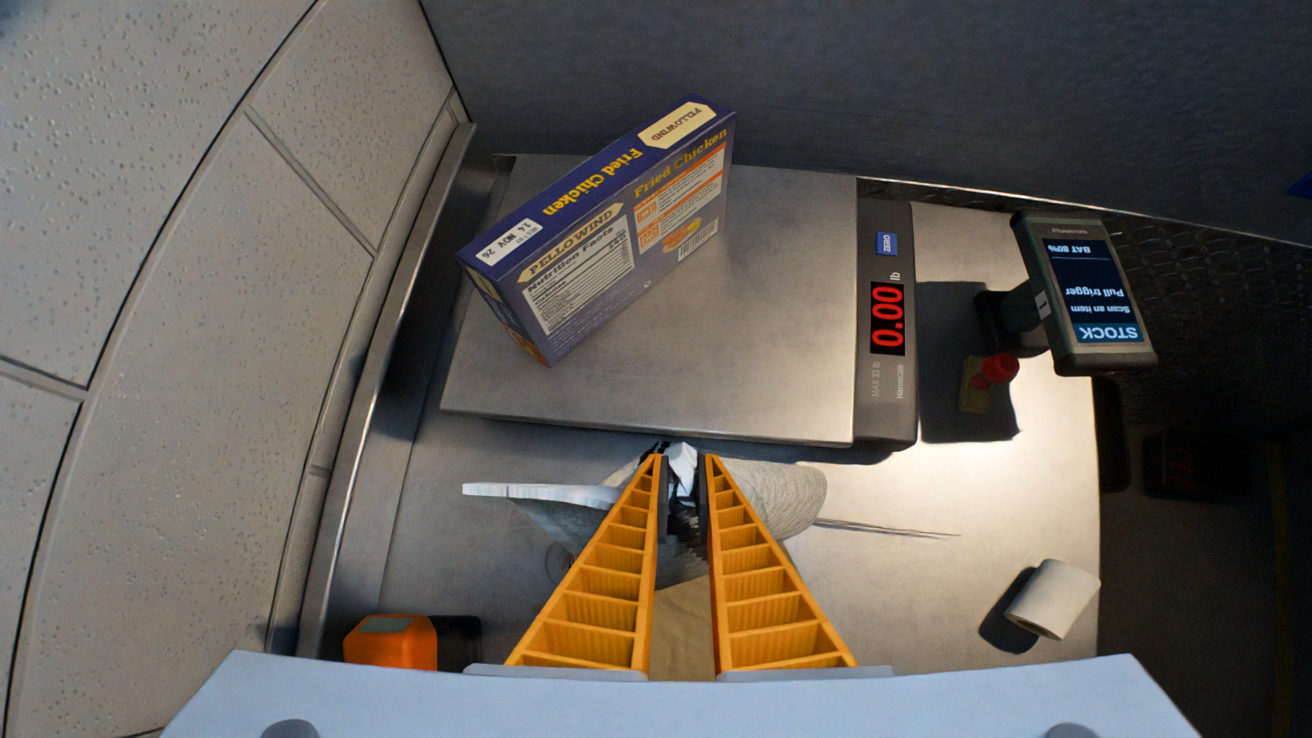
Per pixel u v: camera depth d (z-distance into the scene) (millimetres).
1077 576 466
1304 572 1325
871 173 666
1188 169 568
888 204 598
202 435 326
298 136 368
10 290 198
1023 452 557
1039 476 548
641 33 497
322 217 416
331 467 471
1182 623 1295
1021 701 66
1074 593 460
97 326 246
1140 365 433
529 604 510
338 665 72
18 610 203
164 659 290
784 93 557
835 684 72
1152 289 824
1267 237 655
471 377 509
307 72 359
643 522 155
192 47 261
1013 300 555
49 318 219
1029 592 478
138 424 277
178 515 308
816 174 584
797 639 110
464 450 560
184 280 298
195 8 253
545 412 498
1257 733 1176
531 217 372
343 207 440
